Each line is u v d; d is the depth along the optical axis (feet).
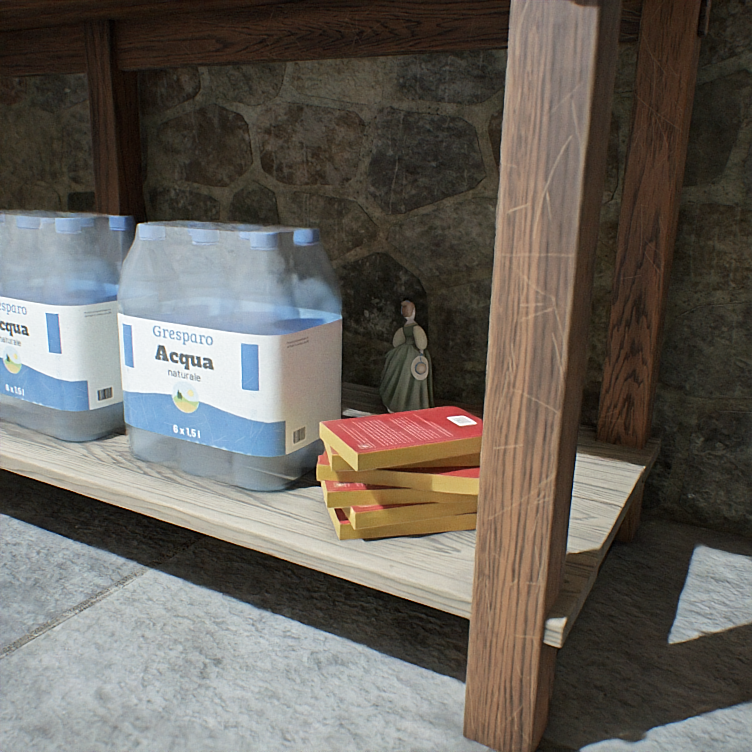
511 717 2.296
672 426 3.878
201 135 4.958
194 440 3.071
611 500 3.013
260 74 4.629
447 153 4.142
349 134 4.420
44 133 5.675
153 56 4.605
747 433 3.698
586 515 2.878
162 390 3.100
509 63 1.880
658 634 2.977
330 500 2.600
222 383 2.930
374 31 3.866
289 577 3.325
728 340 3.646
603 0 1.755
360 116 4.371
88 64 4.792
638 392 3.539
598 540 2.681
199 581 3.275
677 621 3.068
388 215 4.420
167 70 4.974
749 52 3.365
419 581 2.382
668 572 3.453
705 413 3.788
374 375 4.694
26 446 3.432
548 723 2.473
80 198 5.626
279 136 4.658
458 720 2.478
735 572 3.467
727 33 3.375
